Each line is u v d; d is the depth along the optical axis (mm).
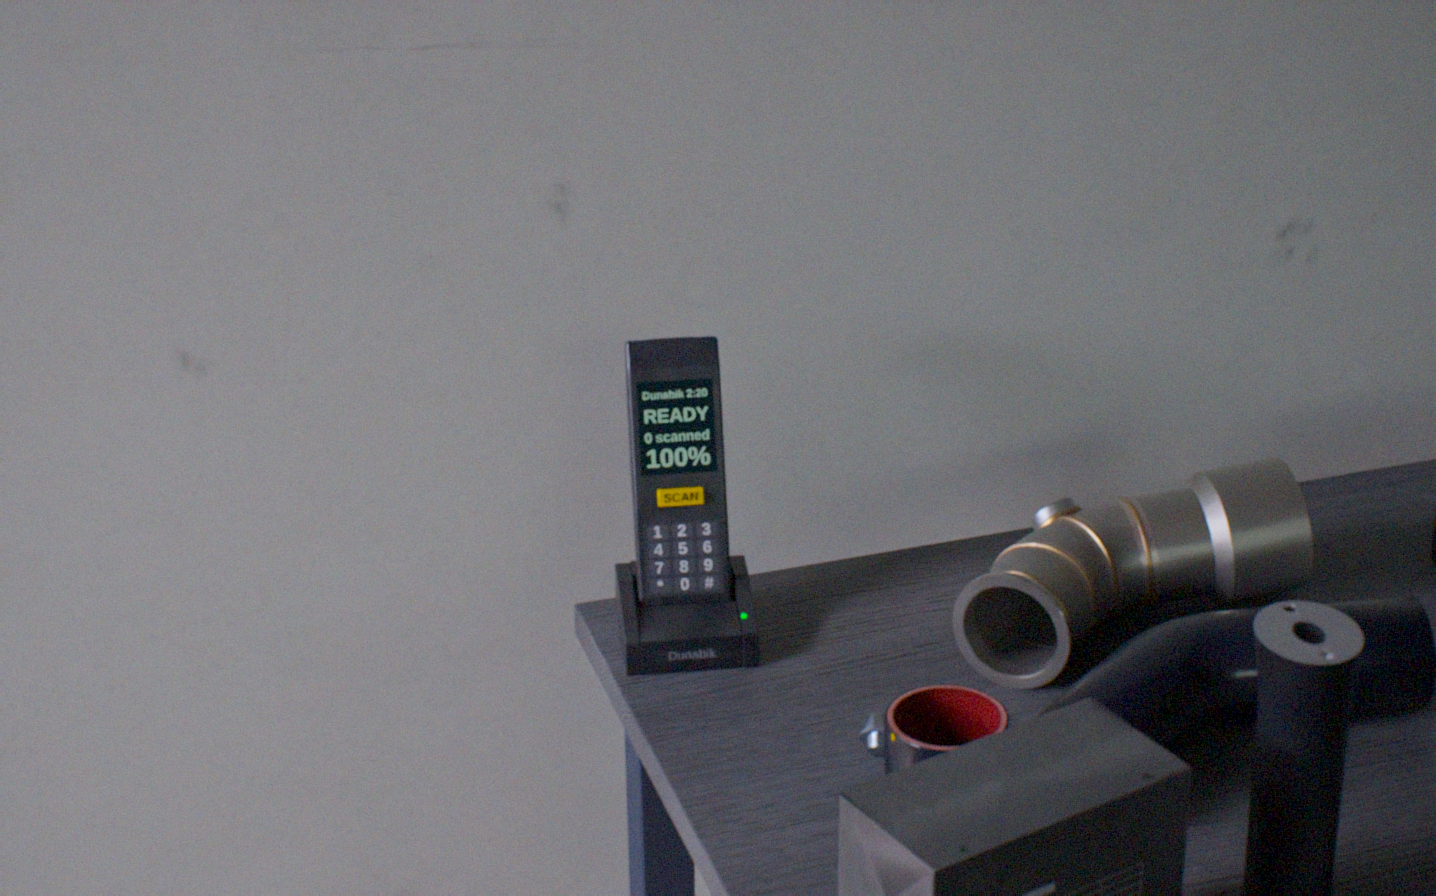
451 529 2093
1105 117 2103
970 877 1543
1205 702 1859
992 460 2200
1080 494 2237
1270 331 2223
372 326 2009
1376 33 2138
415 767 2170
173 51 1886
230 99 1911
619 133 2000
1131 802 1589
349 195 1963
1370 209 2202
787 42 2007
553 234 2018
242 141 1925
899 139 2063
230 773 2127
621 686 1969
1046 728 1642
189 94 1901
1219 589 2015
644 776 2115
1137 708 1814
